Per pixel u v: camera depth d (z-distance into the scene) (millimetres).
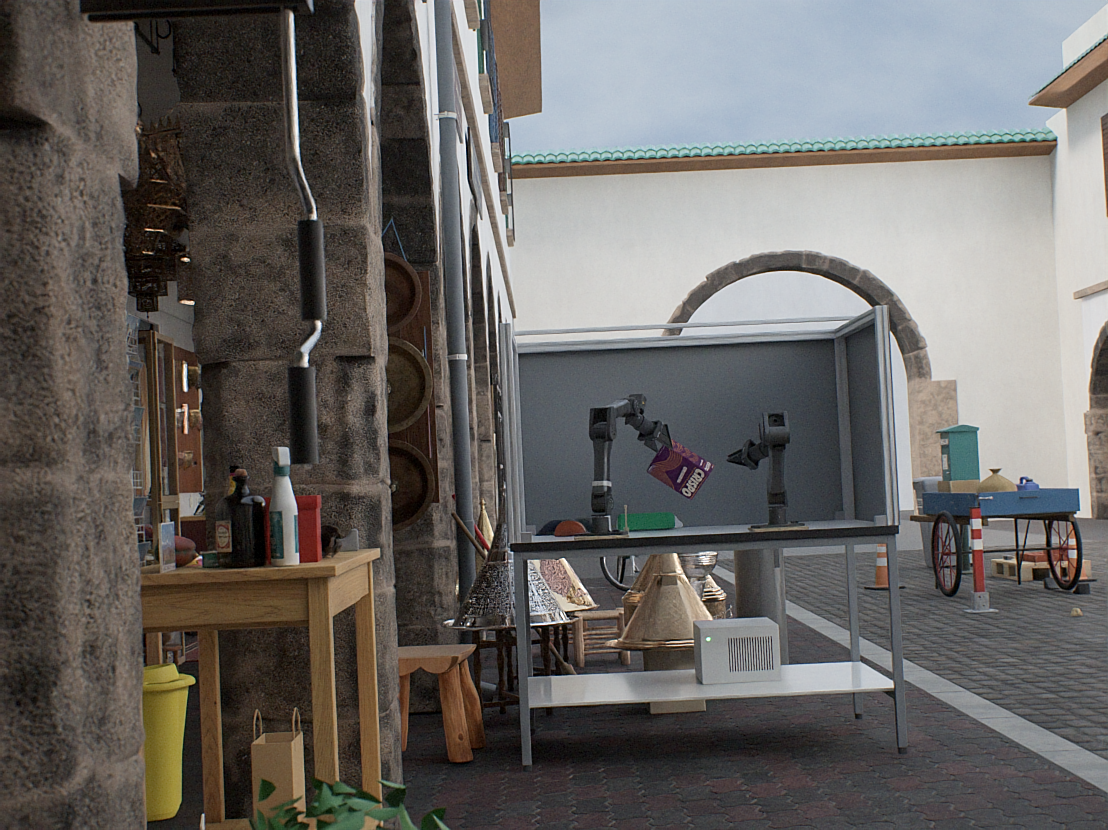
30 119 1569
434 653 6046
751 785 5327
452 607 7461
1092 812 4693
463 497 7581
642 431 6244
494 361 16189
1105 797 4886
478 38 14669
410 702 7357
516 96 24449
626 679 6404
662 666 7048
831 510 6699
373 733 4283
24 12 1526
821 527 5929
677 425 6711
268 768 4005
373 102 4816
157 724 5186
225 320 4451
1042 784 5124
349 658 4425
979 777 5283
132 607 1801
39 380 1551
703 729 6547
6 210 1537
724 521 6696
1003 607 11384
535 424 6709
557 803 5178
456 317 7614
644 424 6225
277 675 4425
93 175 1739
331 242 4464
